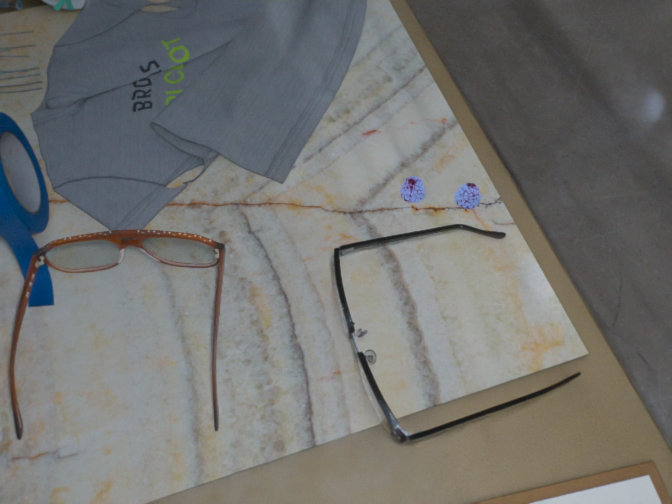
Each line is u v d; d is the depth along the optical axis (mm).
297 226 463
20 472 373
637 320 1381
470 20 1918
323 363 406
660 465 372
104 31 578
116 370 406
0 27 586
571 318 423
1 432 385
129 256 451
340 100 530
